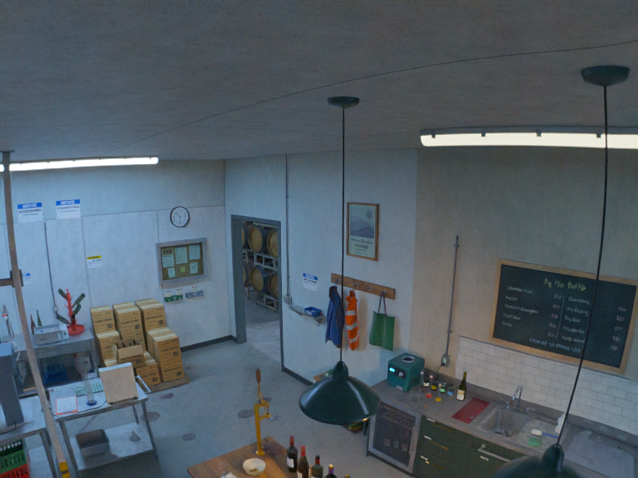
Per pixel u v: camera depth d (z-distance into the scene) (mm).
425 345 3878
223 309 6855
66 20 509
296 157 5116
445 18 593
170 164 5917
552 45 637
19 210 4392
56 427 3758
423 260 3820
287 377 5677
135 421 4214
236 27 659
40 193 4587
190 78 1022
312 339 5245
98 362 5366
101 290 5360
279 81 1117
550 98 1104
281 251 5562
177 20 594
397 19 620
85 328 4971
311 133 2617
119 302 5572
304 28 680
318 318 4933
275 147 3930
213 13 582
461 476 2933
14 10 455
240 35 705
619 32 523
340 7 578
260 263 9385
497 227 3199
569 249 2717
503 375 3212
